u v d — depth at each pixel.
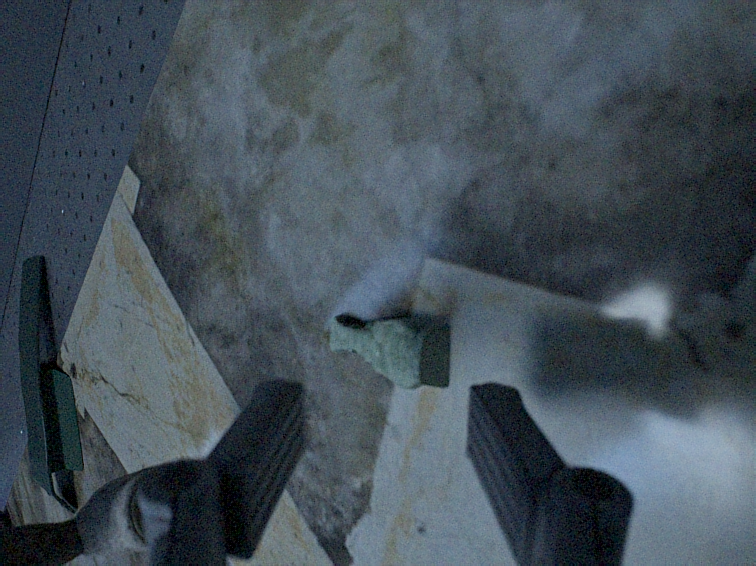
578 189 0.141
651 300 0.132
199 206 0.283
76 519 0.196
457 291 0.172
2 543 0.172
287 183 0.228
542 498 0.097
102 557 0.481
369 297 0.201
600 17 0.132
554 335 0.151
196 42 0.267
